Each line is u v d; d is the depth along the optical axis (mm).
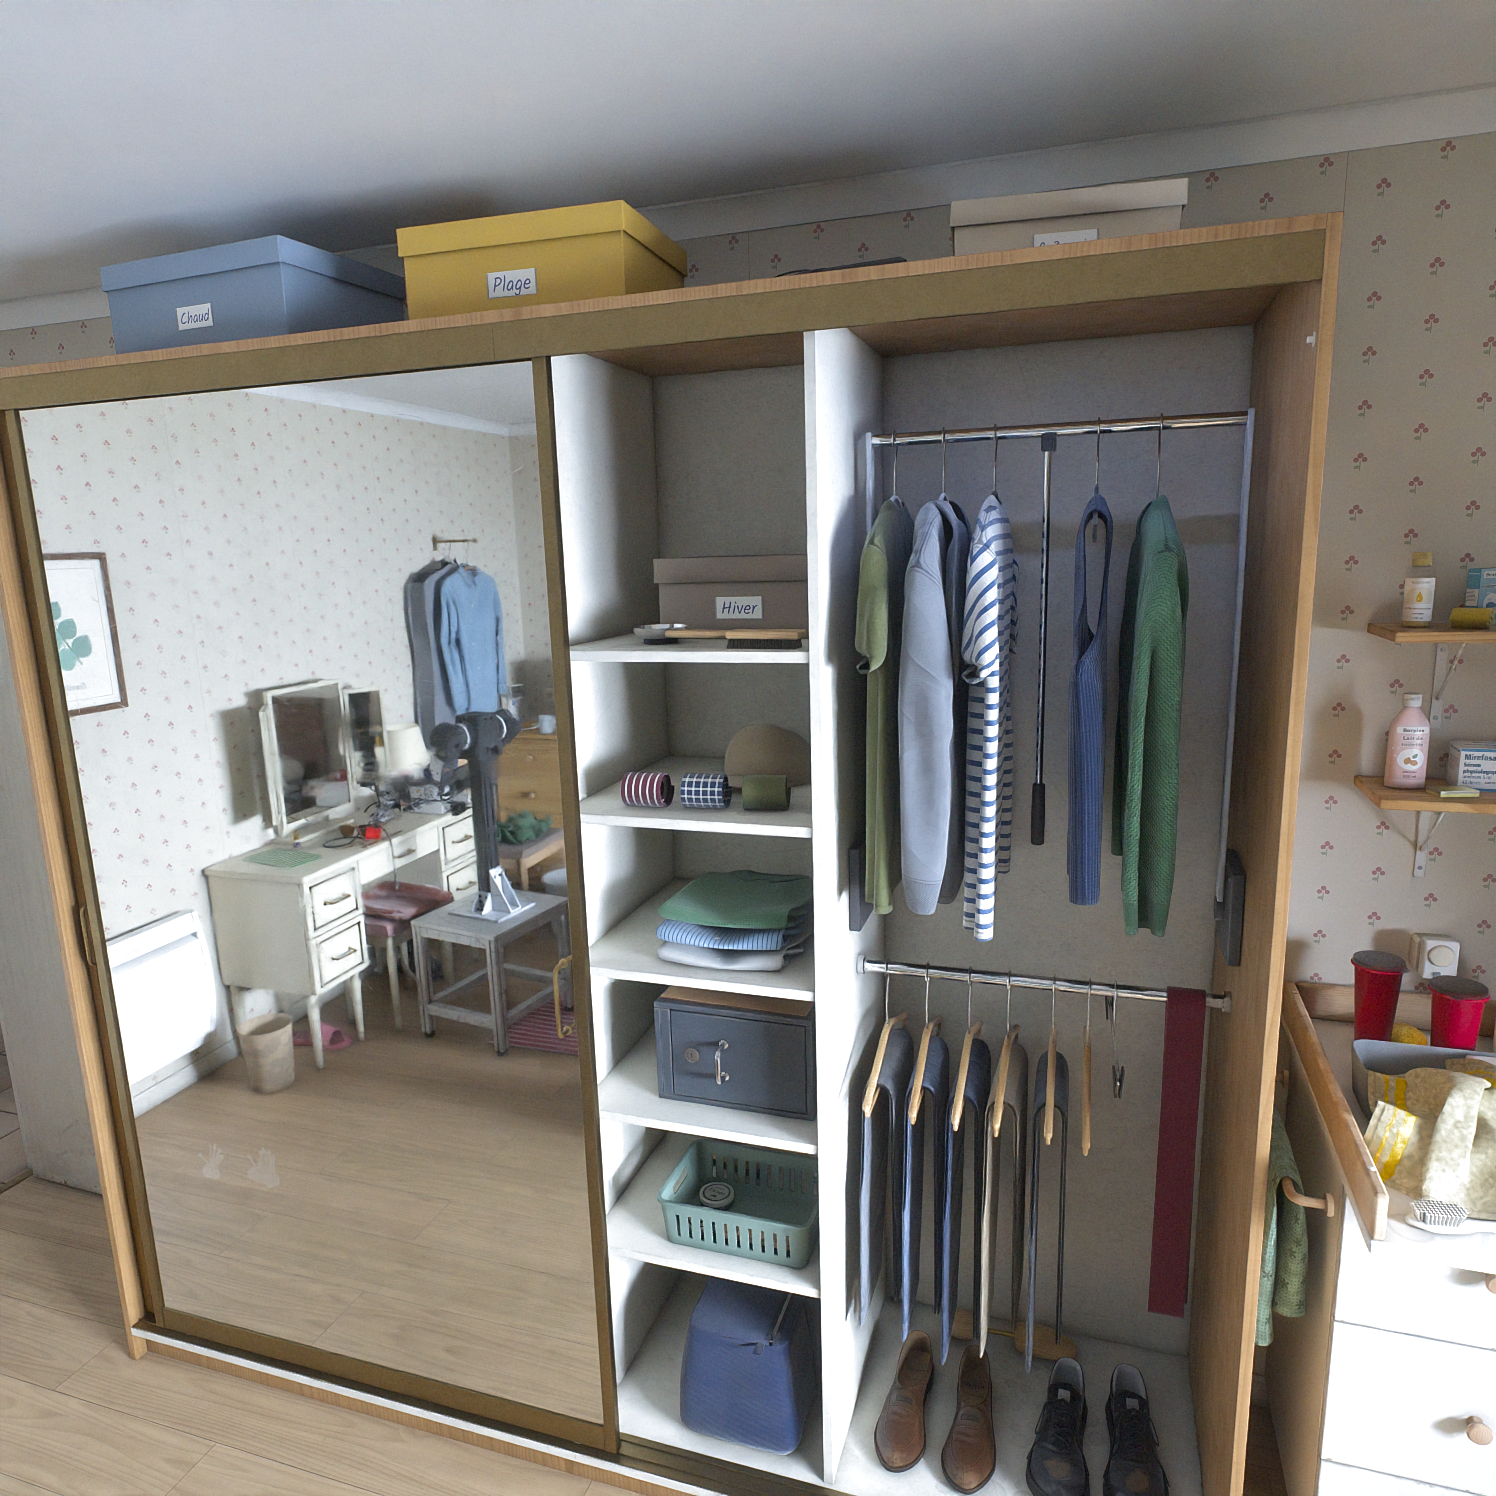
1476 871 1861
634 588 2107
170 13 1274
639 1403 2125
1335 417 1792
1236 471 1841
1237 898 1660
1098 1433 2021
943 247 1938
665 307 1507
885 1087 1900
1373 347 1754
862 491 1867
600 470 1945
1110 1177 2177
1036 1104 1835
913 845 1659
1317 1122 1772
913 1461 1955
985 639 1536
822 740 1652
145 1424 2217
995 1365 2195
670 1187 2024
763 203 1998
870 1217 1983
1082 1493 1859
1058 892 2092
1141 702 1492
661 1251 1971
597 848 1989
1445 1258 1330
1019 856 2103
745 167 1851
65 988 2889
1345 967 1963
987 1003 2188
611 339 1543
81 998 2231
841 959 1839
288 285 1863
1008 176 1864
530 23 1324
